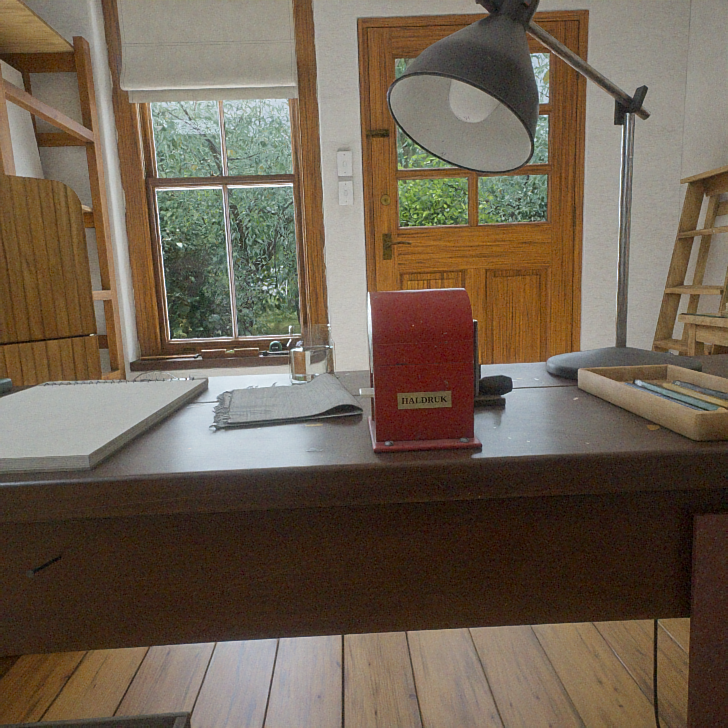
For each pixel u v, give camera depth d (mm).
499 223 2822
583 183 2785
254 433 464
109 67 2768
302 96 2812
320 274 2947
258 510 398
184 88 2689
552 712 1072
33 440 430
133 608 406
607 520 406
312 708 1105
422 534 404
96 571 401
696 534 398
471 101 538
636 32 2693
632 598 416
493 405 526
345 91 2692
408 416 407
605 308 2888
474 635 1305
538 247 2830
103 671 1239
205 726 1072
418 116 611
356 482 376
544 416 480
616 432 425
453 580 410
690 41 2693
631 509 405
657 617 419
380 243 2804
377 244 2805
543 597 414
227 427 487
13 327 1247
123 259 2842
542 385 613
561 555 409
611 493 403
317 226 2910
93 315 1393
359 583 408
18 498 370
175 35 2694
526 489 380
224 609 408
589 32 2687
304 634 413
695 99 2669
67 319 1341
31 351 1280
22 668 1264
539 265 2844
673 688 1124
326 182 2753
